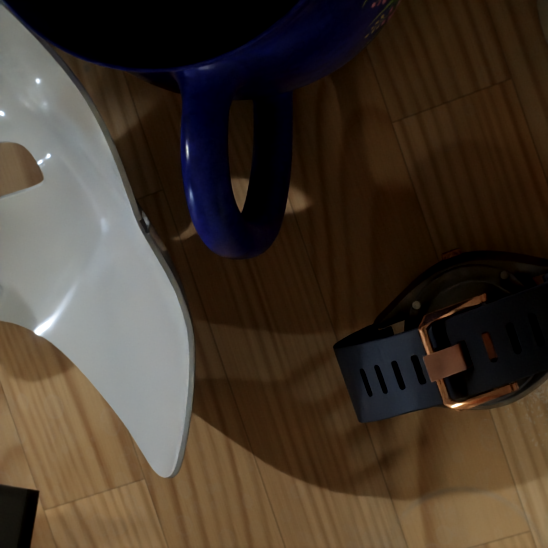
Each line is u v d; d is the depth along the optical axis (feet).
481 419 1.259
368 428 1.287
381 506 1.290
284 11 1.262
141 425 1.262
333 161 1.274
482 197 1.242
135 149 1.323
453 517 1.273
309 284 1.290
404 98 1.252
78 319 1.297
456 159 1.245
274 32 0.902
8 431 1.384
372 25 1.041
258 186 1.142
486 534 1.267
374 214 1.268
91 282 1.266
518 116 1.227
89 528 1.370
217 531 1.335
